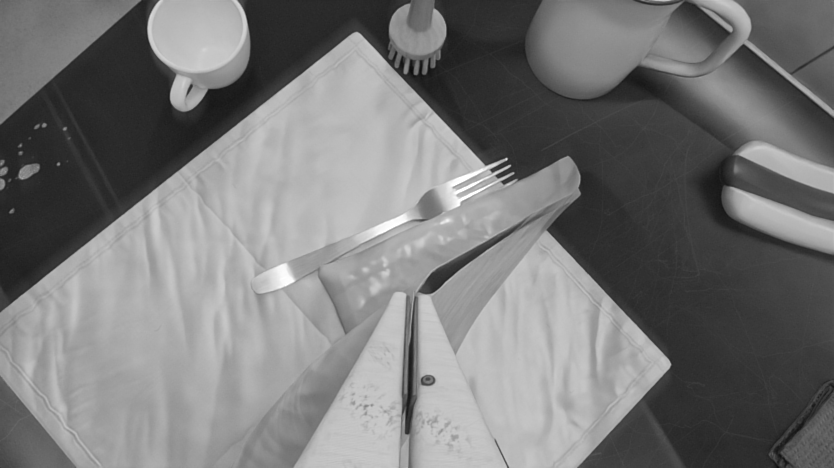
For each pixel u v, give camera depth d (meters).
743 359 0.435
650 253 0.445
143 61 0.438
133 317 0.403
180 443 0.390
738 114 0.473
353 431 0.124
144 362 0.398
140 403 0.393
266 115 0.438
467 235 0.414
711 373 0.431
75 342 0.396
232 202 0.423
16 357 0.391
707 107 0.472
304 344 0.409
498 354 0.420
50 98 0.427
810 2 0.421
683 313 0.438
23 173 0.415
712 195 0.458
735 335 0.438
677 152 0.462
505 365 0.419
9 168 0.415
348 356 0.198
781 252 0.454
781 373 0.436
